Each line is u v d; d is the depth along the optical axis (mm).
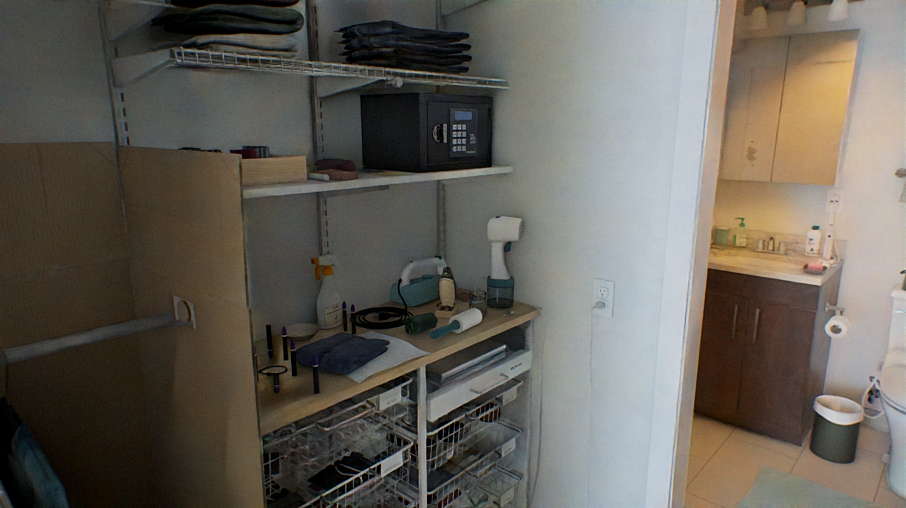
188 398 1249
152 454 1463
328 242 1793
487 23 1914
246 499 1142
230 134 1530
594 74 1696
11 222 1182
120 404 1387
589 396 1808
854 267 2944
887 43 2717
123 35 1232
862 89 2804
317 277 1703
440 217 2161
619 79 1648
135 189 1265
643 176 1649
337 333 1625
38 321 1238
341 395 1346
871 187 2844
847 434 2660
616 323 1784
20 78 1189
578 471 1974
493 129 1969
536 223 1917
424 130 1640
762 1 2943
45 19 1206
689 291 1617
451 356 1829
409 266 1959
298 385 1374
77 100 1266
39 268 1225
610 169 1712
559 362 1950
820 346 2832
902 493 2465
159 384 1351
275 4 1289
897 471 2480
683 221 1581
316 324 1790
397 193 2006
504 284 1905
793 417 2761
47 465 917
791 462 2701
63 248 1253
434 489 1853
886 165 2792
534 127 1860
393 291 1983
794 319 2686
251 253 1626
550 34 1768
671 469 1734
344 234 1860
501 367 1852
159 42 1370
